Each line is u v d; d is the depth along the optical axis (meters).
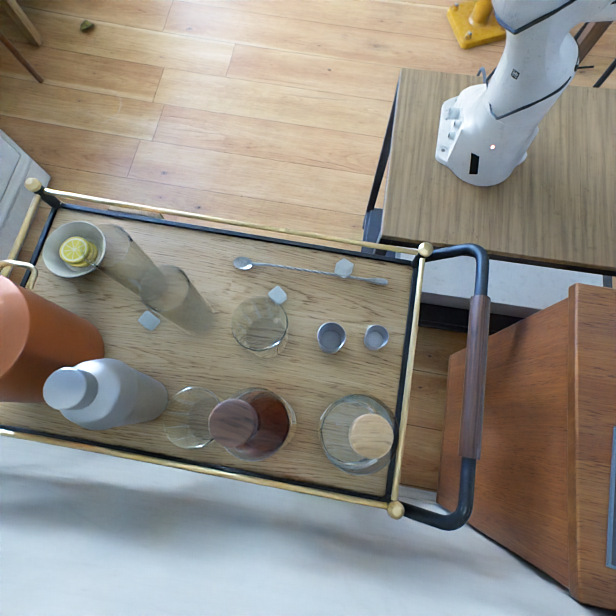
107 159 1.600
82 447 0.534
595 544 0.509
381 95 1.686
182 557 0.412
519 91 0.582
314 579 0.419
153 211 0.633
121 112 1.661
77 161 1.597
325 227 1.518
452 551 0.641
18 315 0.442
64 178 1.576
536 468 0.640
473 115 0.691
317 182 1.571
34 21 1.785
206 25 1.788
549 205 0.759
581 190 0.767
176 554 0.417
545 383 0.656
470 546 0.699
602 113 0.815
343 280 0.648
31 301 0.464
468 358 0.507
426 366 1.374
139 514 0.529
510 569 0.604
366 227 1.372
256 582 0.385
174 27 1.784
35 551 0.370
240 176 1.578
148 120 1.651
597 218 0.751
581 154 0.789
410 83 0.837
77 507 0.513
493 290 1.184
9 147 1.398
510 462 0.724
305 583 0.404
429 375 1.366
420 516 0.491
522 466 0.682
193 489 0.738
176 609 0.311
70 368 0.401
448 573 0.525
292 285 0.646
